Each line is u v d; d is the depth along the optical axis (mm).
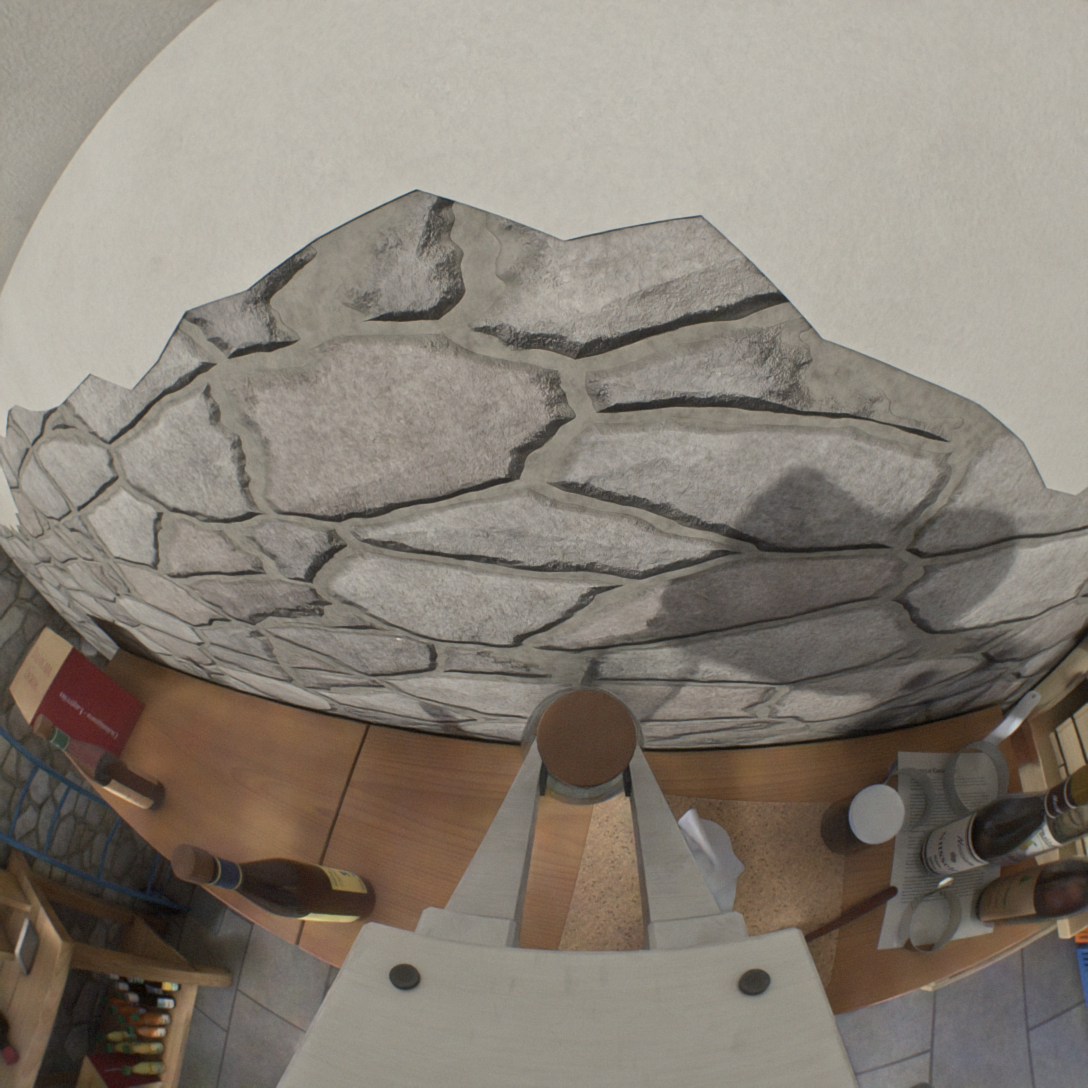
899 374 139
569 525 228
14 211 79
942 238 94
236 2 51
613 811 409
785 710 362
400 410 192
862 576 222
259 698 611
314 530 266
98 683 515
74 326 163
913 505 181
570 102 97
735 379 158
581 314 151
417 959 53
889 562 211
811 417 162
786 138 91
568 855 380
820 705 350
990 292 99
